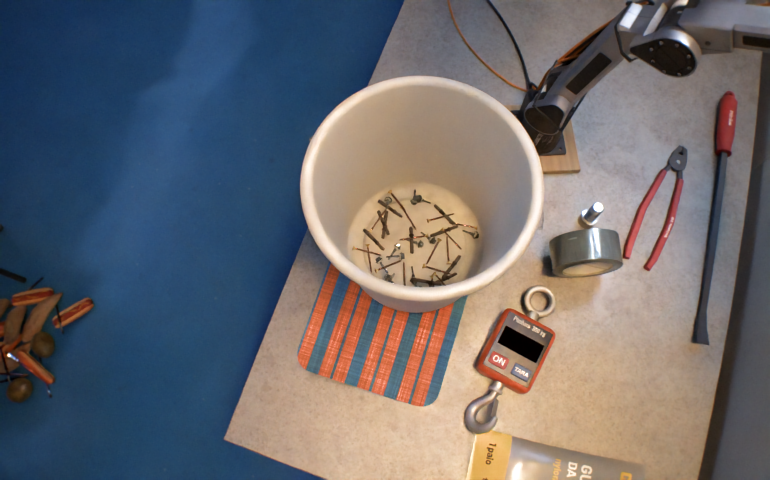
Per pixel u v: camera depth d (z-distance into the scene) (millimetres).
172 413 1784
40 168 2049
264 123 2093
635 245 1002
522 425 912
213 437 1763
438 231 994
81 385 1809
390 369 939
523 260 995
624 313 965
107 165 2049
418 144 915
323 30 2217
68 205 2003
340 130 787
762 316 943
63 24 2251
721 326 956
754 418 866
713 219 999
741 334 995
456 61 1118
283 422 916
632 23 693
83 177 2036
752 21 584
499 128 785
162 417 1780
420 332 957
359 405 924
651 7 695
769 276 960
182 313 1883
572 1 1164
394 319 964
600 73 781
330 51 2186
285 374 939
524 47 1128
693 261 992
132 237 1964
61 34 2236
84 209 1997
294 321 965
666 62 664
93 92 2146
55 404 1790
